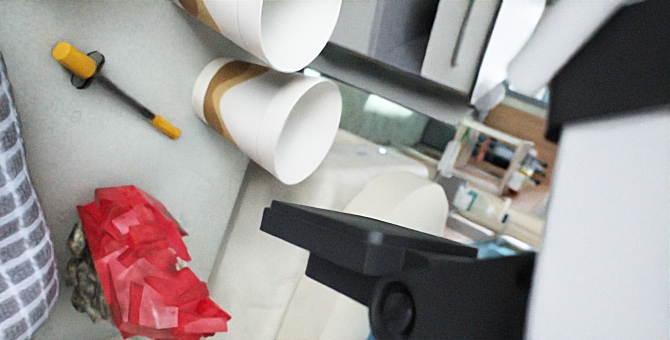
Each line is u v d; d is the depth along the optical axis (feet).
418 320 0.238
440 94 4.527
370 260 0.266
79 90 0.886
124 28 0.910
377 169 1.775
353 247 0.274
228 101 1.057
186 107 1.126
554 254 0.167
